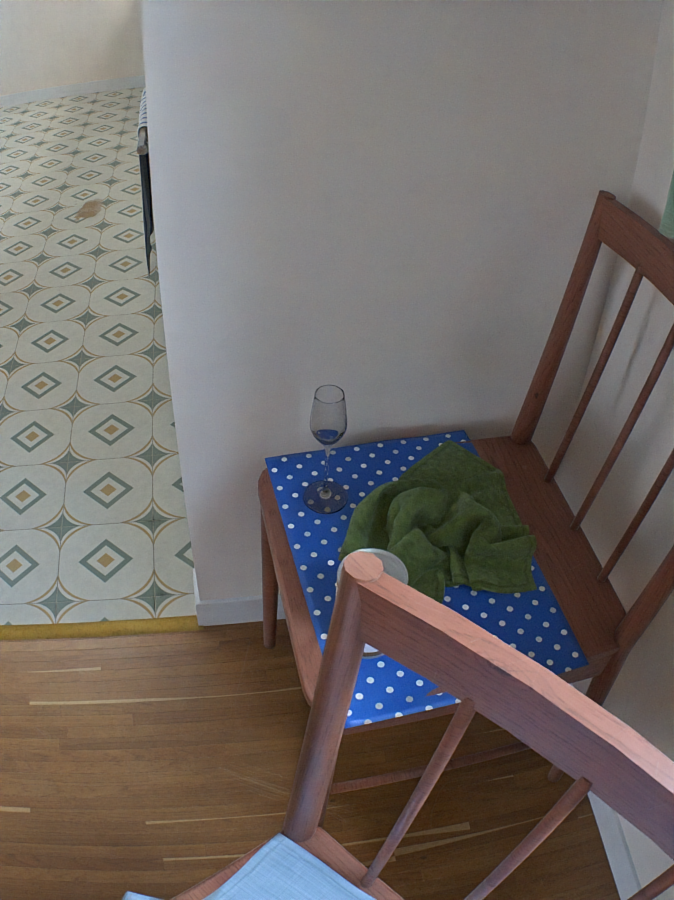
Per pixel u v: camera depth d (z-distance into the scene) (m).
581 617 0.905
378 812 1.148
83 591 1.466
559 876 1.038
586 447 1.179
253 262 0.950
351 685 0.520
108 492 1.670
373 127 0.852
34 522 1.593
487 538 0.934
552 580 0.949
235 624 1.429
